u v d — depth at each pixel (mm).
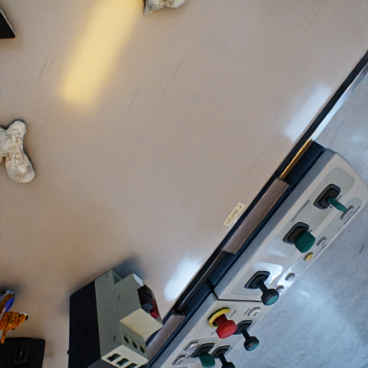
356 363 3279
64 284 312
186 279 373
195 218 325
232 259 402
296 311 2239
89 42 207
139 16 209
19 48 196
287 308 2167
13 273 284
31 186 246
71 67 211
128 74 226
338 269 2122
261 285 404
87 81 219
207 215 329
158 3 199
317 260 1964
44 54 202
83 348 265
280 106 287
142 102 241
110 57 216
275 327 2260
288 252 410
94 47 209
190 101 254
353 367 3312
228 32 235
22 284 294
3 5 184
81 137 239
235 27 235
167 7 212
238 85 261
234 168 307
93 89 223
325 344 2770
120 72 224
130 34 213
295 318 2294
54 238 279
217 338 469
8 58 197
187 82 244
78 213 274
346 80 333
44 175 245
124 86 230
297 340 2520
